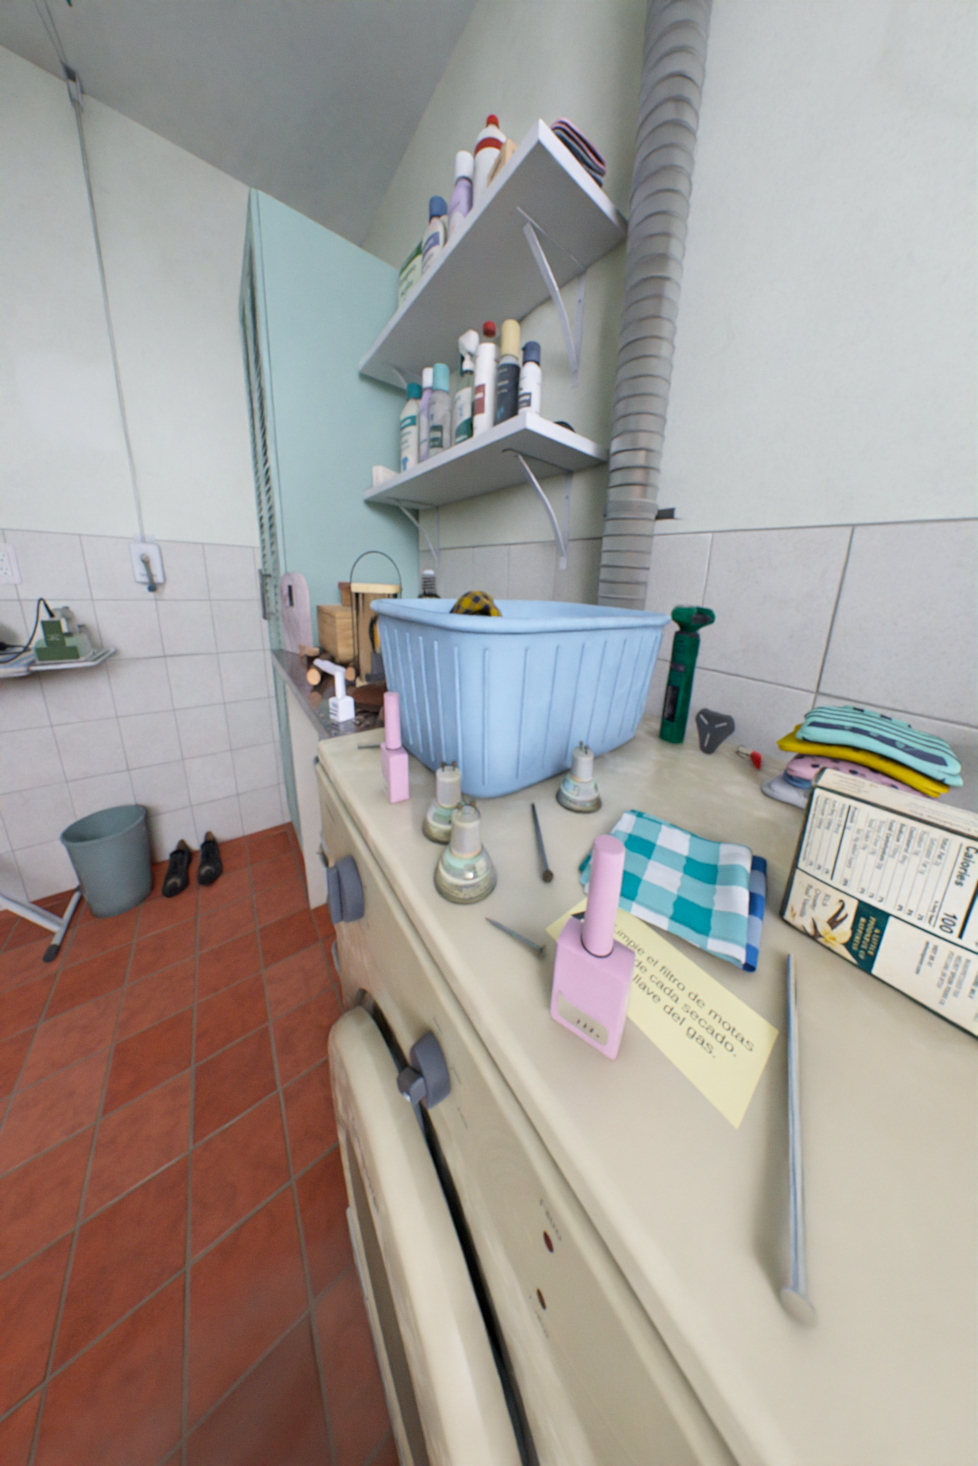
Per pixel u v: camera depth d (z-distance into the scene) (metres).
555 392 0.909
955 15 0.389
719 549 0.657
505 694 0.340
